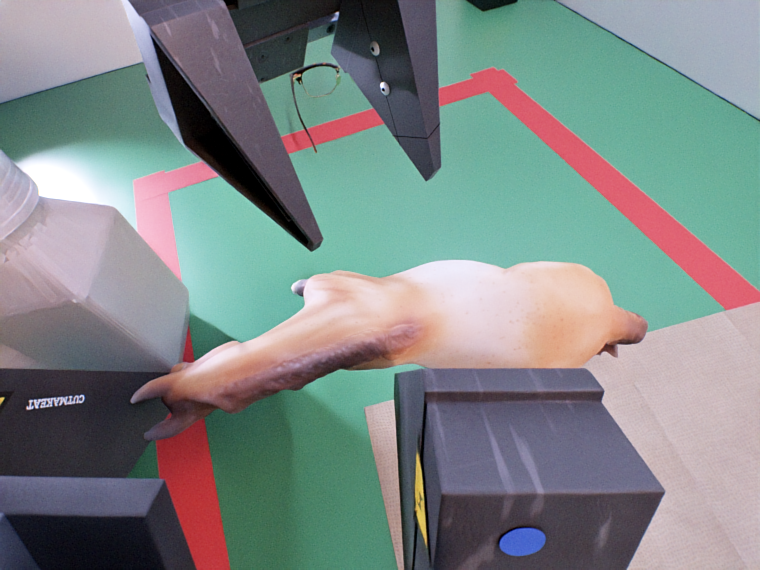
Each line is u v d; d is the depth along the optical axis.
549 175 0.420
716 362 0.293
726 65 0.454
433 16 0.169
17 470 0.080
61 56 0.602
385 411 0.294
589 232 0.373
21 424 0.081
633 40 0.550
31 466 0.083
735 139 0.428
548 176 0.419
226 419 0.301
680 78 0.500
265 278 0.374
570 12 0.623
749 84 0.439
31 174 0.501
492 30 0.610
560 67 0.536
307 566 0.245
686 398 0.280
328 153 0.472
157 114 0.554
